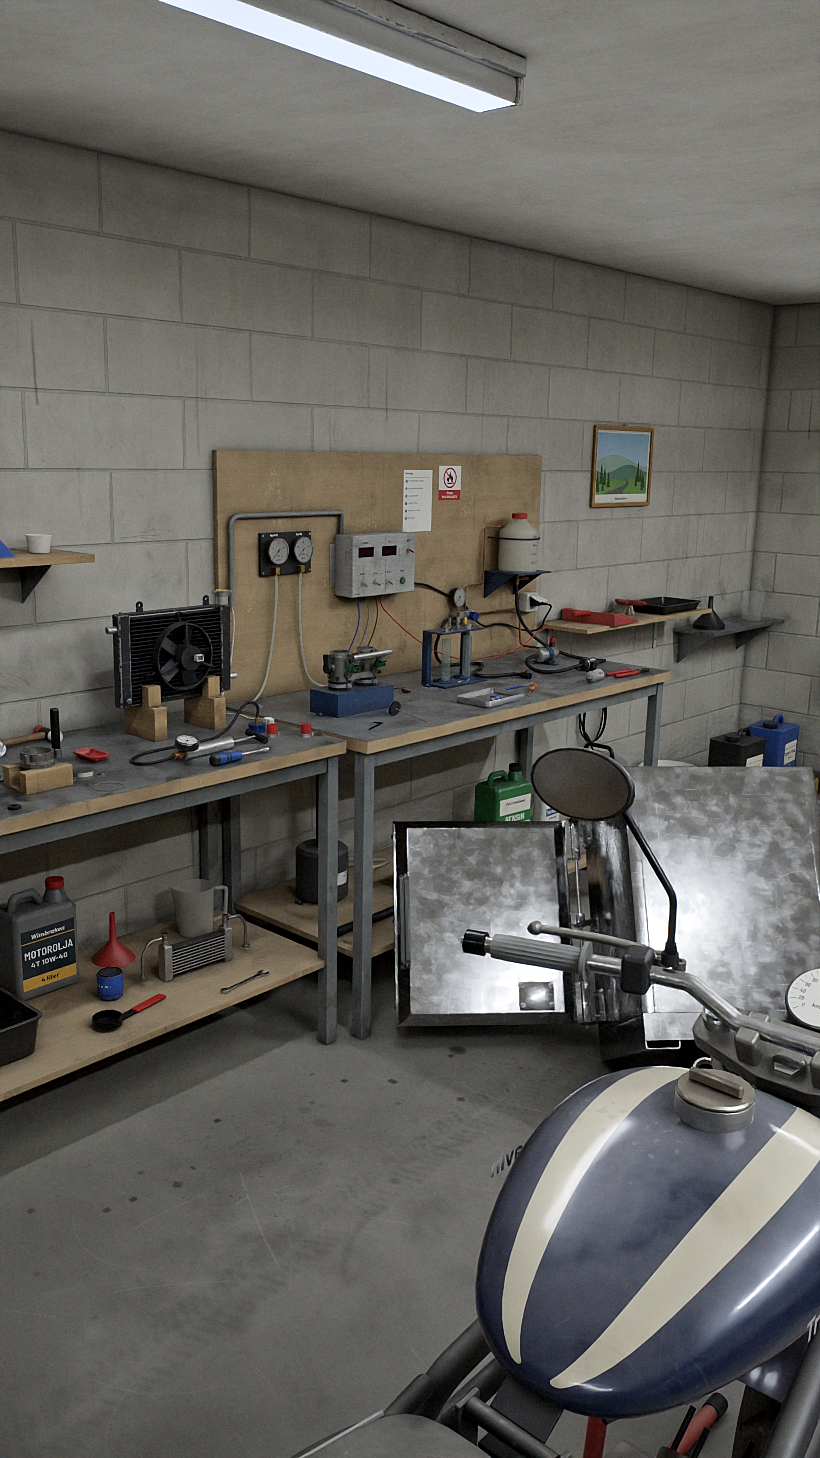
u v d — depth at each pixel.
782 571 5.994
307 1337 2.282
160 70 2.364
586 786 1.453
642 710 5.530
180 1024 2.986
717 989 2.939
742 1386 2.185
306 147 2.945
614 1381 1.003
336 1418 2.093
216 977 3.225
